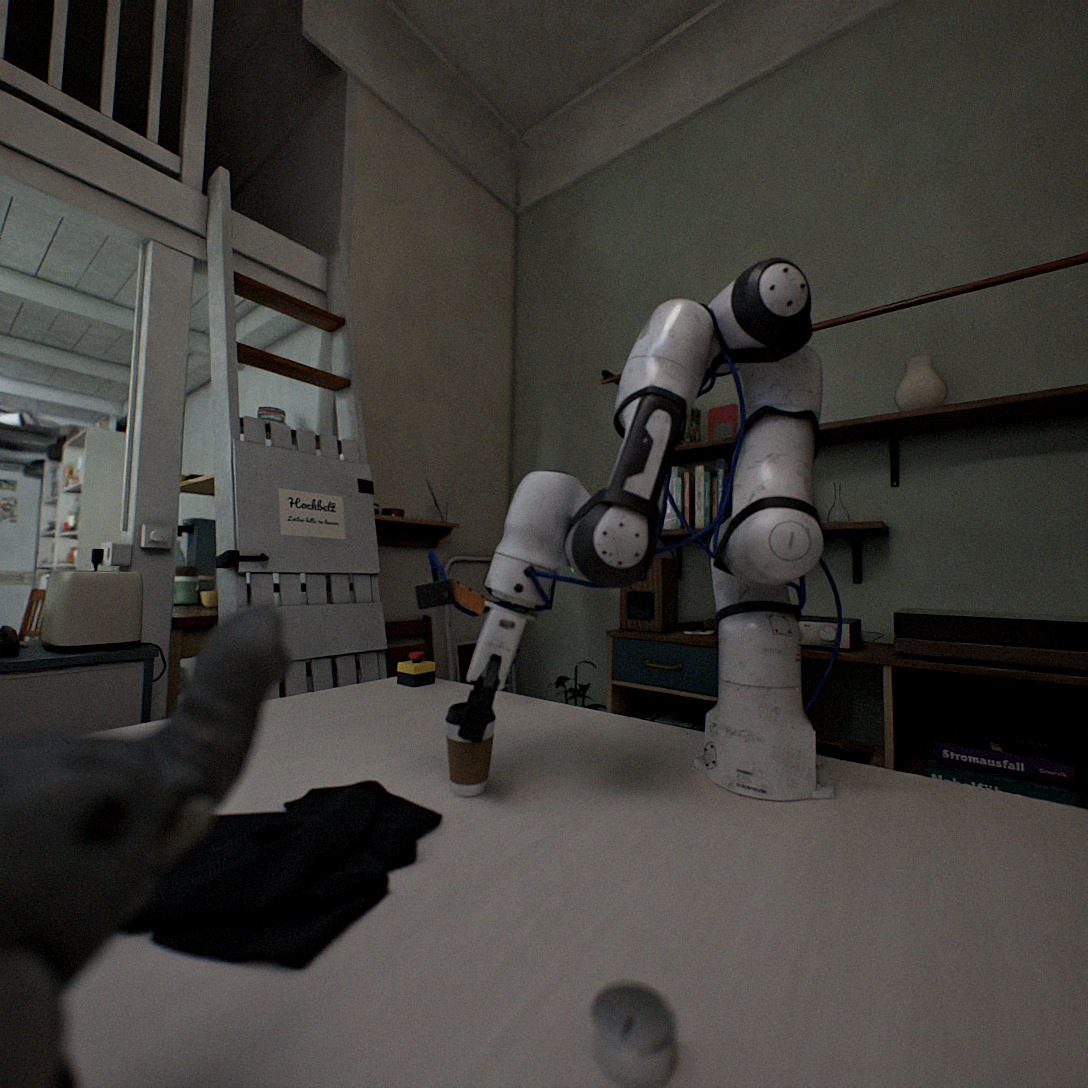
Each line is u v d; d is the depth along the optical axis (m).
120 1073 0.288
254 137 2.667
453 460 2.580
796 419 0.696
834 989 0.356
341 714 1.009
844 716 1.831
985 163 1.675
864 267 1.874
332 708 1.051
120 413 3.687
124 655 1.219
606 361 2.555
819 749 1.661
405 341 2.364
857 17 1.921
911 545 1.738
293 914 0.419
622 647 1.908
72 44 2.284
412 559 2.367
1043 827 0.596
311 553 1.583
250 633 0.262
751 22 2.108
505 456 2.888
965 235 1.697
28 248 1.912
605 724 0.973
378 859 0.494
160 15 1.671
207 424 2.955
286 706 1.060
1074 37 1.560
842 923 0.424
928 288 1.751
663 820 0.597
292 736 0.871
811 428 0.703
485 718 0.637
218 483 1.528
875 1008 0.341
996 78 1.670
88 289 2.193
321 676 1.522
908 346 1.777
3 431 4.430
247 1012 0.329
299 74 2.339
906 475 1.758
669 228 2.380
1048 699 1.472
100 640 1.218
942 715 1.618
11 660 1.079
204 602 2.173
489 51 2.282
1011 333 1.610
